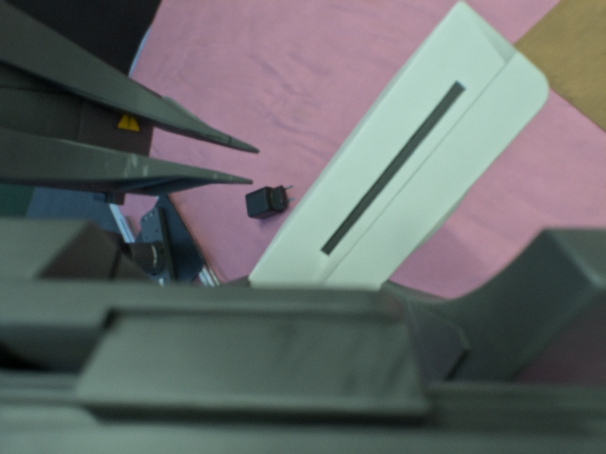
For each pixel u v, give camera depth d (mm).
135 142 198
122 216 732
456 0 352
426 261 361
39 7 607
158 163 160
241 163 540
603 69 279
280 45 499
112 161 150
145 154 208
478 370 57
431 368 76
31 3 597
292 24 486
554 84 298
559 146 296
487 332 54
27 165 129
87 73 137
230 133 559
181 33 656
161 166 160
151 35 724
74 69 134
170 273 591
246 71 541
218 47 586
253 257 517
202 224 595
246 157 534
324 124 447
